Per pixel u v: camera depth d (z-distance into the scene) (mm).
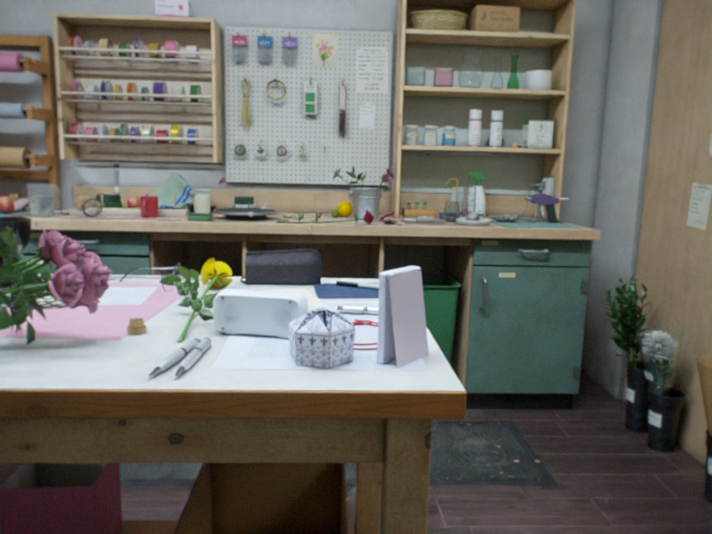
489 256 2713
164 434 799
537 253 2721
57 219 2564
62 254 843
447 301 2776
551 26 3168
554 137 3128
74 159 3185
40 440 792
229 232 2588
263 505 1428
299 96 3149
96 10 3067
